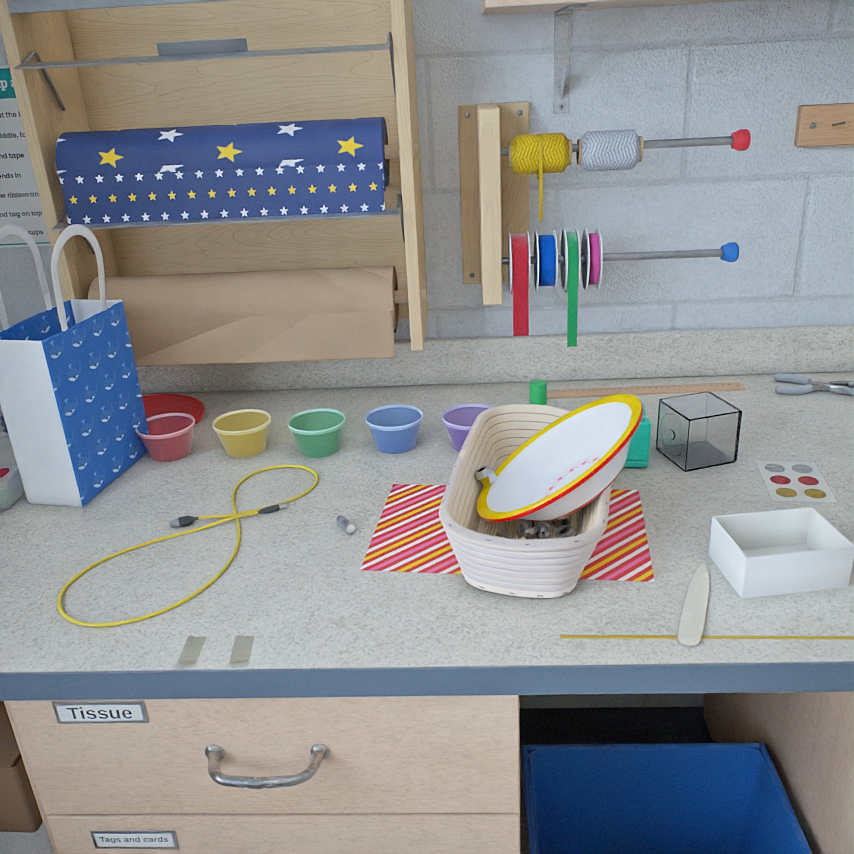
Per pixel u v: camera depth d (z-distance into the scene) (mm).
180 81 1280
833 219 1342
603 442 977
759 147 1302
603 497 884
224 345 1253
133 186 1165
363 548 972
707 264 1379
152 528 1039
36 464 1082
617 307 1417
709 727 1692
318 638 824
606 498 884
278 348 1252
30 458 1080
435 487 1101
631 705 1765
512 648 796
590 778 1322
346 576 921
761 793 1272
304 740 851
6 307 1457
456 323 1437
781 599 845
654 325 1425
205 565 955
